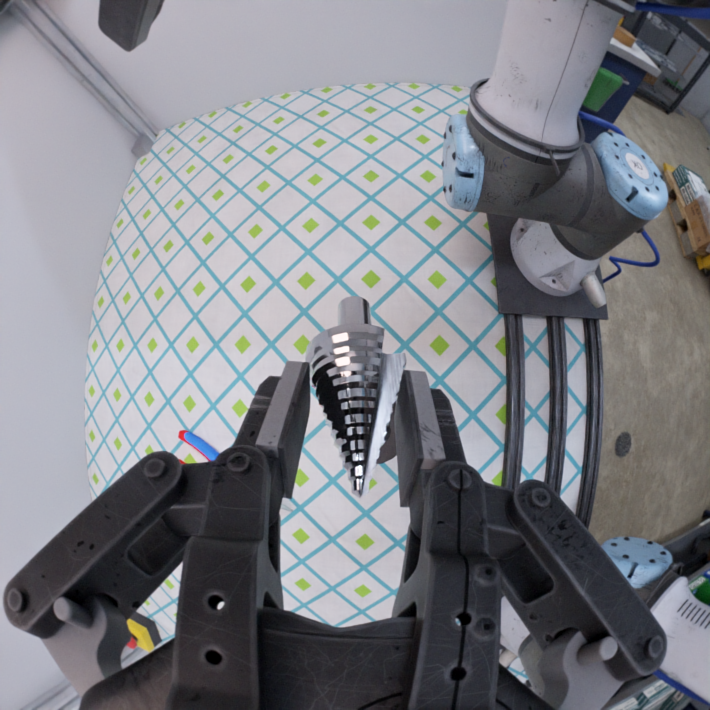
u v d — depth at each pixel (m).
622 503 0.975
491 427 0.362
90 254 0.439
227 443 0.398
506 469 0.339
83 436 0.430
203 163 0.470
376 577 0.353
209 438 0.402
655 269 1.077
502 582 0.055
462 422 0.367
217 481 0.054
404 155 0.422
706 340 0.974
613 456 1.019
